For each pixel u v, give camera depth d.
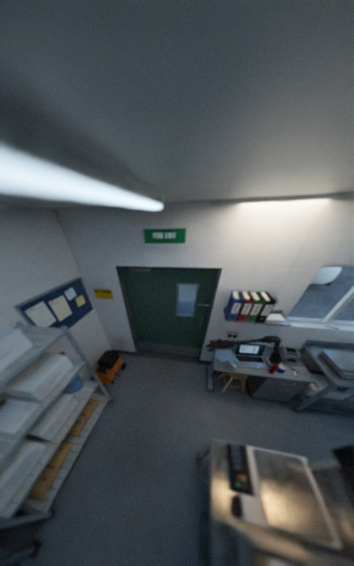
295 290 1.678
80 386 1.829
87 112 0.217
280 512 0.848
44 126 0.244
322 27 0.128
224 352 2.175
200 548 1.163
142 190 0.632
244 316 1.689
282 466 1.004
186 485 1.576
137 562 1.228
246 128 0.270
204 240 1.516
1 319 1.259
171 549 1.272
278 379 1.894
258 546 0.659
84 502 1.500
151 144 0.314
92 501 1.504
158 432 1.977
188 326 2.533
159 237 1.527
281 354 2.066
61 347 1.895
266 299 1.579
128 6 0.111
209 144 0.323
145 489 1.561
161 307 2.370
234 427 1.998
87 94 0.186
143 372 2.766
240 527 0.831
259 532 0.860
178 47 0.139
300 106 0.220
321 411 2.129
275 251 1.468
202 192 0.910
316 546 0.818
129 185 0.515
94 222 1.590
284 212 1.271
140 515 1.424
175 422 2.068
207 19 0.120
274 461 1.025
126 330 2.654
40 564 1.234
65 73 0.159
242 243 1.474
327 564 0.621
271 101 0.208
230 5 0.113
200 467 1.544
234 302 1.598
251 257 1.540
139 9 0.113
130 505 1.476
